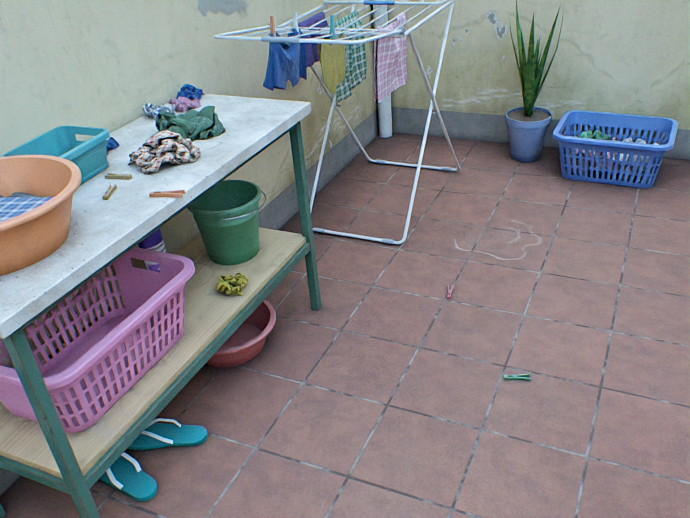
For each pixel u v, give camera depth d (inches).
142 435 80.16
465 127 152.27
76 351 75.01
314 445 77.78
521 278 104.01
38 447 63.10
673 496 68.51
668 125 130.31
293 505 70.84
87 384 62.18
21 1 67.20
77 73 75.07
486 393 83.08
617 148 123.75
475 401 82.03
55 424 55.83
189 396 86.37
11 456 62.80
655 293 98.28
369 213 125.92
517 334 92.48
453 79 147.66
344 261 111.92
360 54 112.67
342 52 94.09
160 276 75.89
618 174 132.23
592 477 71.23
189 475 75.28
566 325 93.38
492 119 148.69
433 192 131.53
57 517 71.64
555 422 78.21
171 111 83.85
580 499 69.03
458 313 97.46
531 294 100.26
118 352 65.25
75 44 74.17
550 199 125.63
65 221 56.28
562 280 102.76
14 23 66.88
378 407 82.31
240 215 84.67
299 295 104.28
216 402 85.07
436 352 90.37
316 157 132.29
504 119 147.57
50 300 51.70
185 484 74.23
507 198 127.21
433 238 116.34
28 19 68.26
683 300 96.38
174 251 96.11
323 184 137.14
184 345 74.83
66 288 52.98
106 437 63.59
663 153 121.57
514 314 96.33
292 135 86.07
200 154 71.44
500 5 135.73
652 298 97.29
